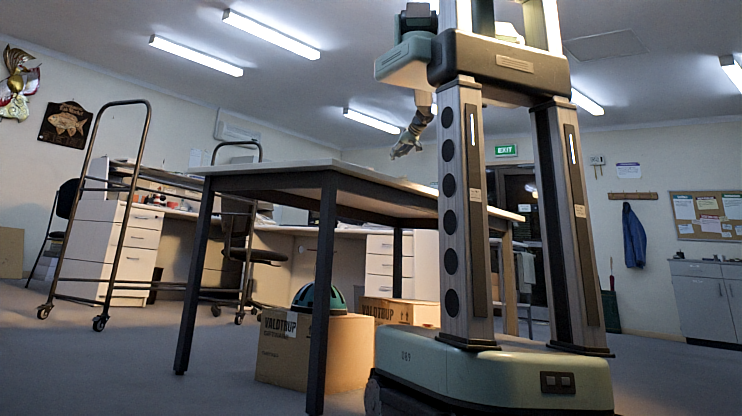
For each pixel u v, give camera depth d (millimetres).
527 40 1876
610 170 7661
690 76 5889
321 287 1733
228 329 3444
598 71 5999
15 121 6562
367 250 4212
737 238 6490
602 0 4550
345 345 2054
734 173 6751
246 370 2211
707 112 6929
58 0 5566
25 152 6563
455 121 1545
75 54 7103
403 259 3989
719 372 3761
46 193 6629
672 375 3359
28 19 6122
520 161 8513
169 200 5277
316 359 1647
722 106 6671
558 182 1592
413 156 9823
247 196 2433
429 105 2204
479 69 1635
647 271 6946
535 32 1848
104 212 4322
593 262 1497
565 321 1460
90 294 4018
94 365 2026
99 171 4654
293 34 5826
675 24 4823
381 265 4086
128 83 7800
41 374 1811
